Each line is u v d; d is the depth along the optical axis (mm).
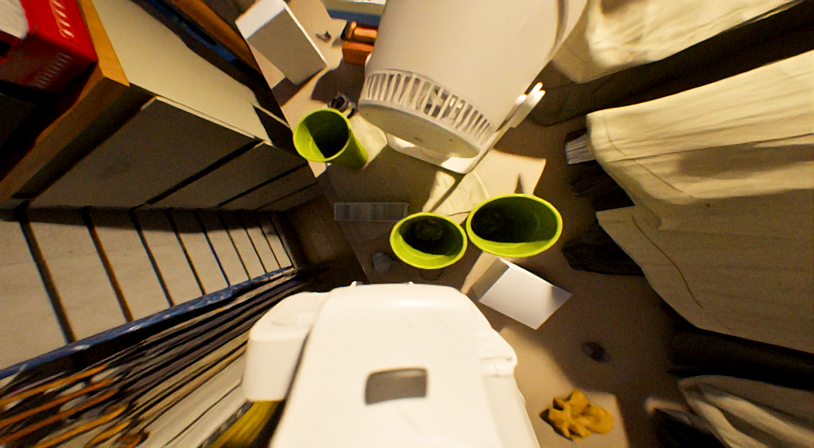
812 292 128
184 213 882
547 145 279
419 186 333
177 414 421
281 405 615
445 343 54
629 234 187
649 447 274
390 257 359
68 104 307
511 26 99
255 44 291
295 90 387
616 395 280
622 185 186
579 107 257
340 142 332
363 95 145
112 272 625
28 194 495
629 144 181
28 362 342
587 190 235
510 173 295
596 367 284
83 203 561
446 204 323
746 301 151
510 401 261
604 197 235
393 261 344
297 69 351
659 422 269
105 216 668
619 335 273
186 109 372
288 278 843
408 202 341
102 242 635
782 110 122
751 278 145
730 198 132
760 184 123
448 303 61
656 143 167
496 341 121
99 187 513
